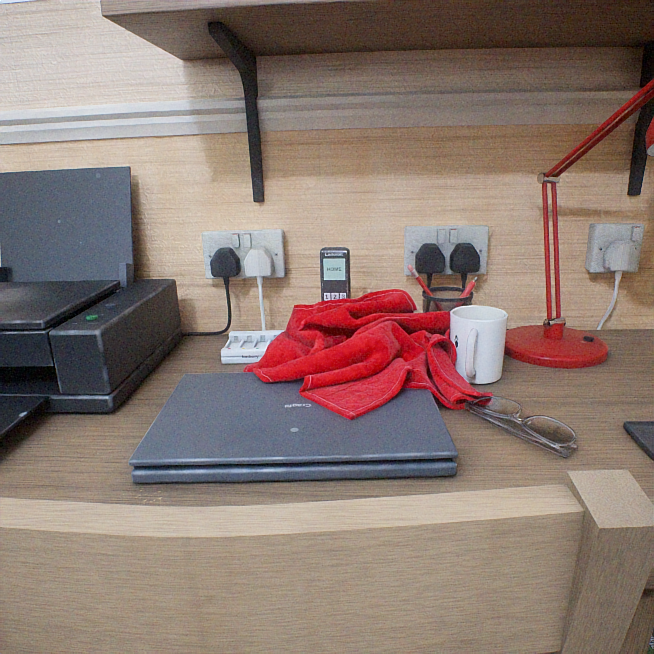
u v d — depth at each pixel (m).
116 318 0.698
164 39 0.722
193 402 0.645
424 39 0.776
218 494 0.516
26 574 0.227
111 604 0.227
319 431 0.568
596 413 0.651
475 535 0.220
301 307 0.874
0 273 0.915
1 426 0.597
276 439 0.554
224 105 0.878
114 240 0.920
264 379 0.693
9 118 0.900
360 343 0.684
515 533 0.221
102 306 0.756
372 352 0.692
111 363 0.676
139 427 0.652
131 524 0.221
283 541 0.214
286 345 0.767
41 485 0.535
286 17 0.635
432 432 0.559
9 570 0.227
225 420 0.598
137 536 0.214
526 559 0.226
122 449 0.602
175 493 0.519
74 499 0.511
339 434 0.561
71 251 0.926
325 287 0.849
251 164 0.908
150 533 0.215
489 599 0.232
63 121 0.905
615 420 0.632
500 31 0.730
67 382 0.669
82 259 0.925
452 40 0.786
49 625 0.235
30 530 0.218
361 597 0.226
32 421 0.673
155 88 0.895
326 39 0.761
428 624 0.234
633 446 0.574
